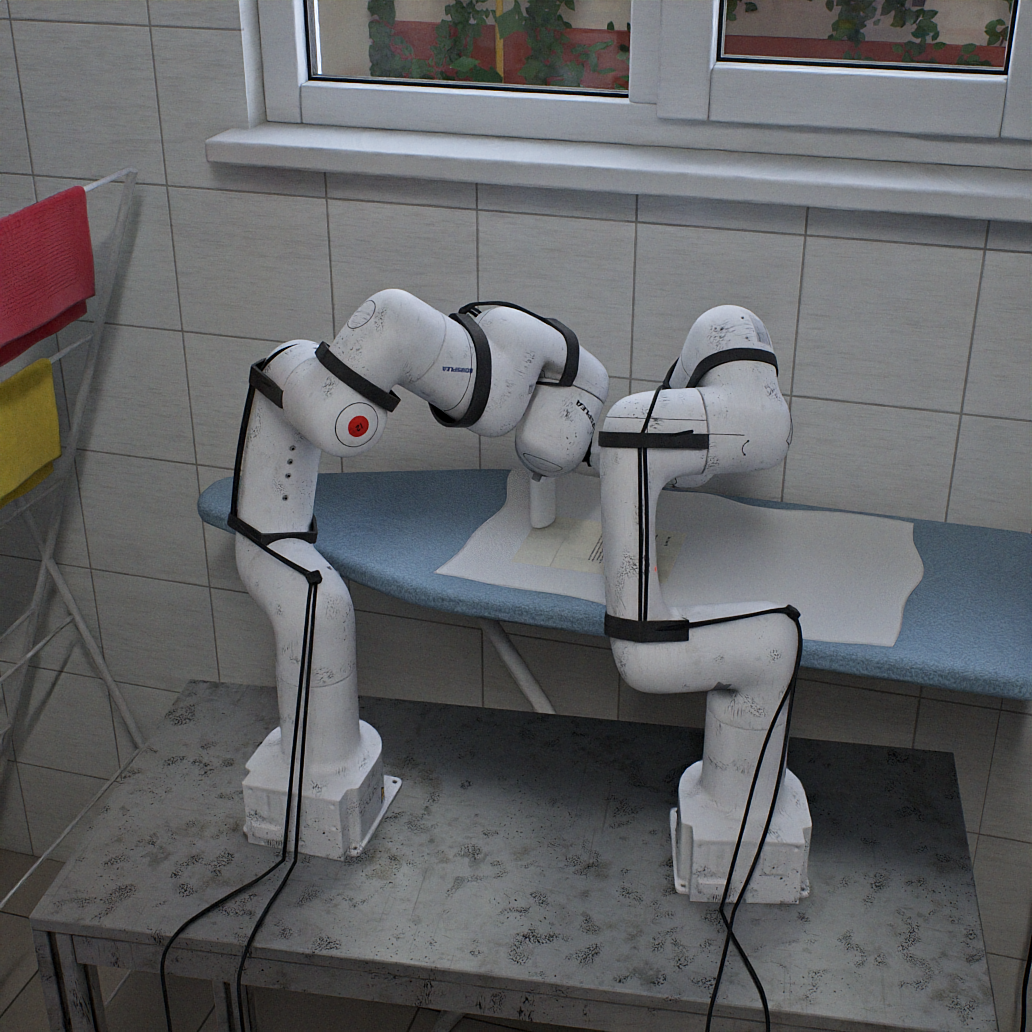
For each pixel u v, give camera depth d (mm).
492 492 1828
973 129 1622
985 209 1565
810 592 1600
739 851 1379
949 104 1618
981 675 1460
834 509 1783
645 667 1321
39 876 2506
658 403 1314
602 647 2027
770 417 1318
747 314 1371
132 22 1832
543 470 1517
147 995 2259
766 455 1327
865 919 1387
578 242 1786
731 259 1740
